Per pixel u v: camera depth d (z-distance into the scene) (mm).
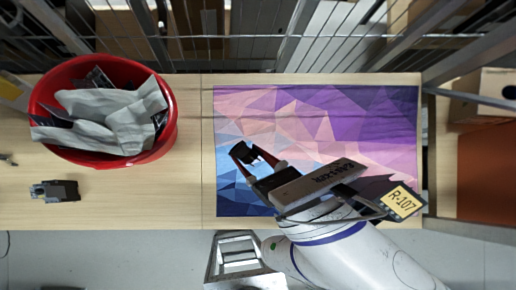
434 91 475
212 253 858
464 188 488
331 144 483
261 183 205
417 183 483
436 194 505
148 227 484
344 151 483
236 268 1204
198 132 484
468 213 479
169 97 343
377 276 129
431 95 515
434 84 485
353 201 381
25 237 1204
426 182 943
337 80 484
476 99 396
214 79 484
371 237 140
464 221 411
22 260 1204
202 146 484
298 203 127
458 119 481
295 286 1204
